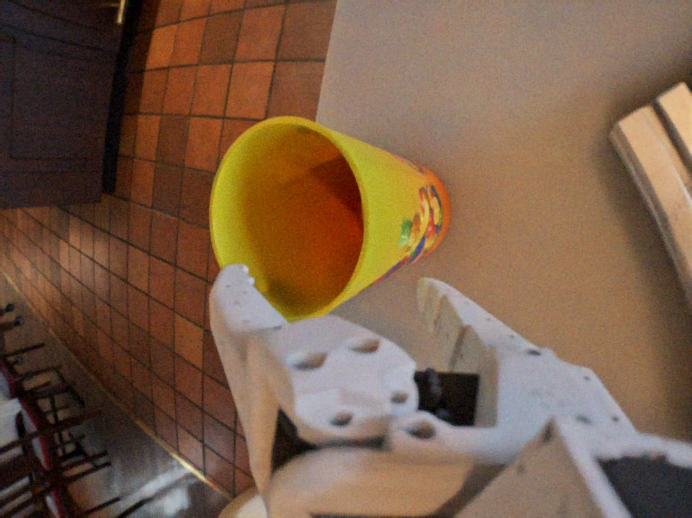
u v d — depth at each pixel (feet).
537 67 0.677
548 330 0.738
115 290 6.259
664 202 0.496
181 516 6.600
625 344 0.659
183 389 5.577
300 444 0.169
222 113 4.426
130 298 6.003
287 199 0.700
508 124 0.726
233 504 0.616
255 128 0.511
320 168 0.717
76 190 5.128
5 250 10.674
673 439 0.615
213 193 0.566
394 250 0.545
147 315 5.787
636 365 0.649
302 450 0.173
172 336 5.497
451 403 0.206
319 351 0.196
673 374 0.610
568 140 0.672
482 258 0.791
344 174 0.789
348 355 0.194
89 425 8.338
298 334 0.218
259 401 0.232
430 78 0.790
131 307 6.028
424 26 0.775
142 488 7.322
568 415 0.166
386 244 0.507
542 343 0.747
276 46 3.923
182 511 6.516
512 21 0.683
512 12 0.678
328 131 0.457
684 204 0.480
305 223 0.750
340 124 0.911
